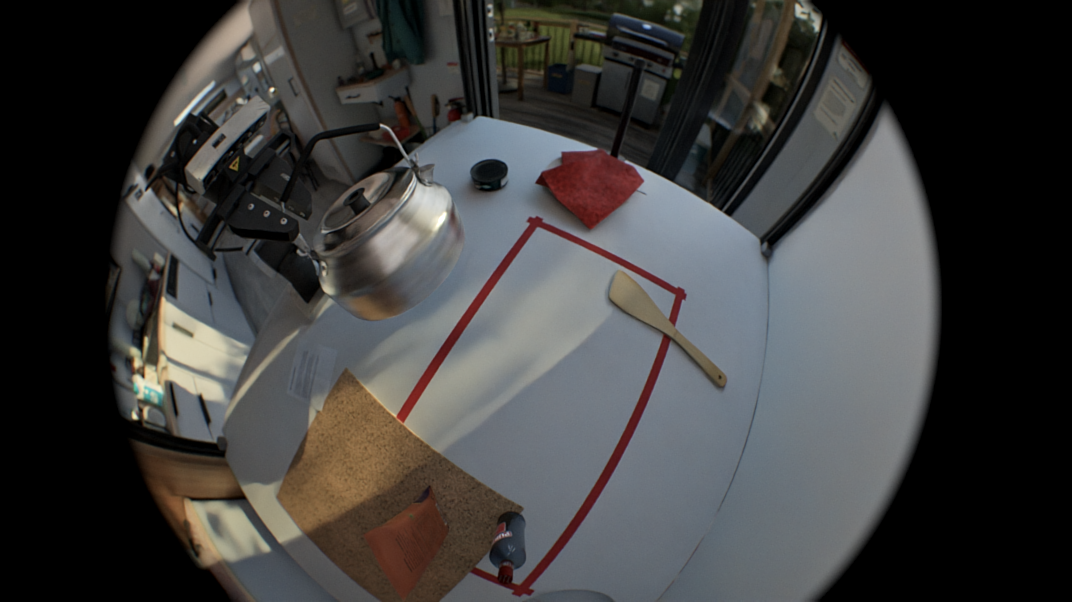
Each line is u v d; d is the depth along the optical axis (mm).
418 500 242
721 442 324
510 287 439
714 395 359
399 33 606
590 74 1823
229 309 984
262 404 331
